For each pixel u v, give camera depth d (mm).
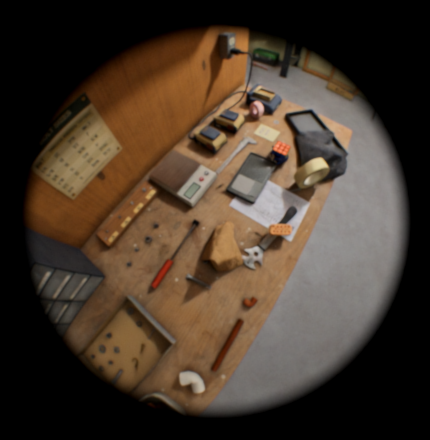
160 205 609
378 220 1378
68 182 417
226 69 705
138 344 442
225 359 426
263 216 575
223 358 417
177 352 436
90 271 466
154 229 575
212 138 642
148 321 465
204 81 643
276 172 642
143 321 465
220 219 579
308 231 550
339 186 1523
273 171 644
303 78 2258
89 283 509
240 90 855
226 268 496
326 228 1375
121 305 468
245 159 650
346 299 1160
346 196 1481
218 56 615
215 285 500
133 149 553
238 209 588
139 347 439
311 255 1299
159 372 416
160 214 595
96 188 508
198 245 548
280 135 715
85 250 556
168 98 552
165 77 491
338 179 1552
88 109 361
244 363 1048
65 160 380
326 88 2161
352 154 1668
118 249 553
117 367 416
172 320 468
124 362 422
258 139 710
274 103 747
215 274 512
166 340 445
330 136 667
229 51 586
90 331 457
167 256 539
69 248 489
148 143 594
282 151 607
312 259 1287
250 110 755
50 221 421
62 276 386
